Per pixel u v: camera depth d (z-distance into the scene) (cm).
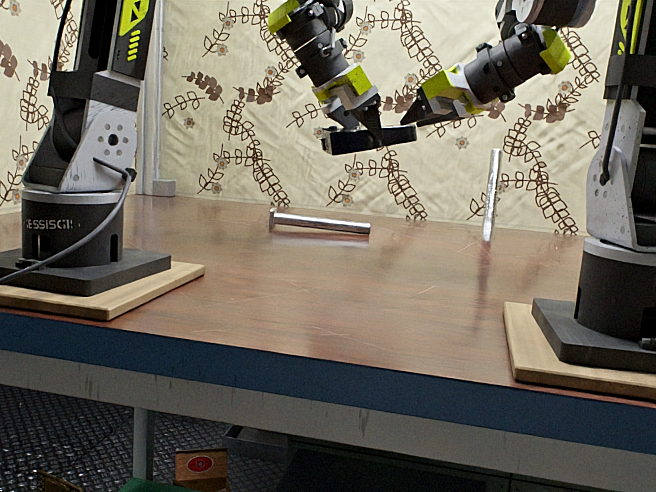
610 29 122.1
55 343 53.4
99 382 54.2
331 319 58.7
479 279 80.5
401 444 49.0
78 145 59.6
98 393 54.4
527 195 130.1
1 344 54.6
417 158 133.8
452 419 46.8
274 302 63.0
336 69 86.5
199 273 70.8
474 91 79.7
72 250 55.7
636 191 50.7
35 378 55.6
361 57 133.2
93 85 60.0
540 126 127.5
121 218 63.9
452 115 86.7
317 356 48.8
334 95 92.5
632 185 50.6
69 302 54.2
